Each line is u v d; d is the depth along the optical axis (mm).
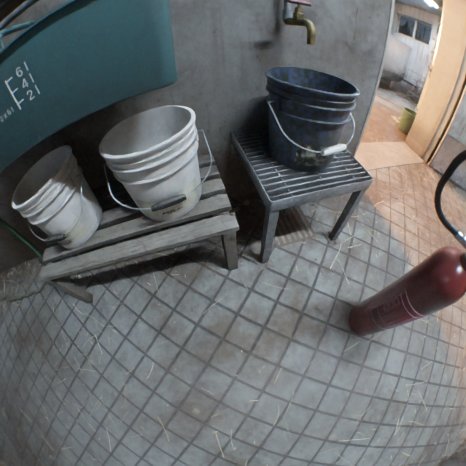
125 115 540
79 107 242
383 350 584
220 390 570
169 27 195
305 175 589
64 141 506
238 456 410
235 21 380
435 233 857
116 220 620
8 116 162
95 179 687
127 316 722
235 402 543
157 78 261
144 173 426
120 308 740
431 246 814
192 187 560
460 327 528
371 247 845
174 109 507
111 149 472
